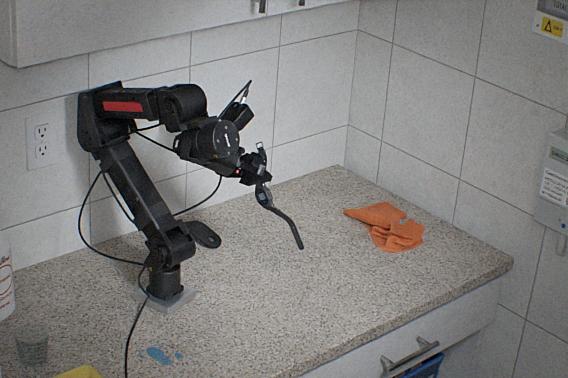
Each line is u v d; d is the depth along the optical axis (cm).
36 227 203.0
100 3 156.8
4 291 185.0
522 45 208.7
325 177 251.1
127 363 178.7
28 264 205.2
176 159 221.8
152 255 190.5
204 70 217.2
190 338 187.1
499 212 225.4
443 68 227.2
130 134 194.3
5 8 149.4
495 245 228.8
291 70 234.9
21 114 190.3
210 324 191.6
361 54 245.9
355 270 212.8
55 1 151.1
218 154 172.0
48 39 153.0
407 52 234.3
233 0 175.0
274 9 182.2
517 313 228.6
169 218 191.8
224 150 172.3
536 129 211.7
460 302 216.7
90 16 156.5
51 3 150.8
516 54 210.6
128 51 201.7
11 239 199.9
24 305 192.2
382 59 241.0
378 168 251.7
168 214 192.1
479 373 242.6
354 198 242.1
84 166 205.5
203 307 196.6
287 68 233.8
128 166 192.1
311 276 209.5
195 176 227.5
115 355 180.6
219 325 191.6
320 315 196.9
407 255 219.7
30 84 189.1
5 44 152.3
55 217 205.4
